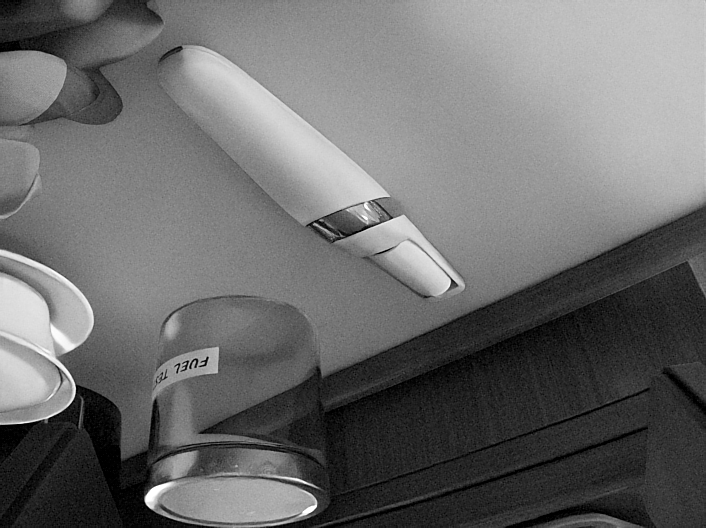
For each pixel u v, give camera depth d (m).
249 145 0.257
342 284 0.371
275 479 0.306
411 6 0.243
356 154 0.299
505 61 0.264
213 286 0.366
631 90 0.277
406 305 0.389
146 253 0.342
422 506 0.390
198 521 0.350
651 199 0.331
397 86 0.272
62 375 0.315
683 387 0.102
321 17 0.245
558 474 0.350
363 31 0.250
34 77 0.213
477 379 0.413
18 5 0.205
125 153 0.290
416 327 0.407
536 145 0.300
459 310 0.396
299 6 0.240
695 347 0.338
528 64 0.265
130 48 0.237
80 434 0.109
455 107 0.281
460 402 0.412
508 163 0.308
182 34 0.246
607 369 0.363
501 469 0.372
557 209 0.334
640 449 0.329
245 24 0.245
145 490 0.319
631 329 0.366
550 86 0.275
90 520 0.106
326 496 0.327
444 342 0.397
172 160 0.295
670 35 0.255
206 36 0.248
